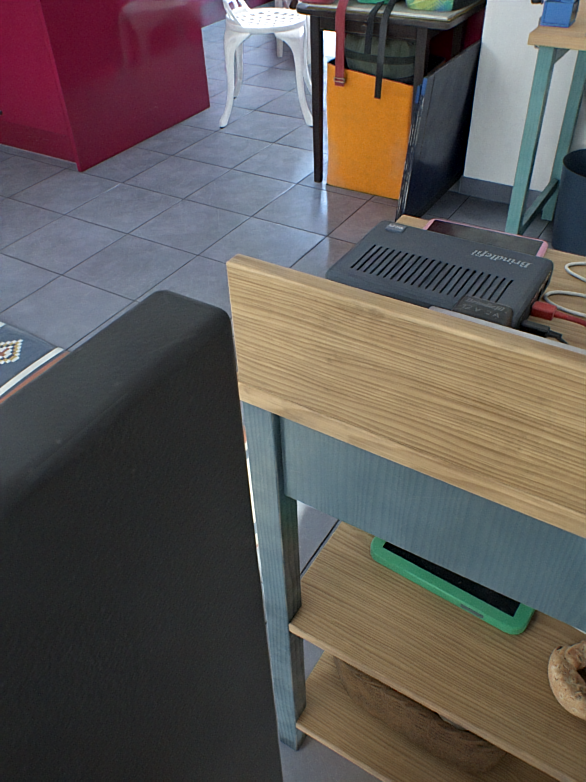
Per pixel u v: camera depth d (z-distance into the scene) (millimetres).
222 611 214
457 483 548
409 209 2416
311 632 870
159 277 2312
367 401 549
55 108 2857
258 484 720
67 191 2862
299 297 522
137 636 173
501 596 880
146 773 205
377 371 524
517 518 557
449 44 2629
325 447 639
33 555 129
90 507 140
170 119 3366
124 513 151
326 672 1130
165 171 2983
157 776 212
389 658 840
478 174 2635
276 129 3317
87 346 152
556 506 506
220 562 201
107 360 148
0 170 3057
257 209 2672
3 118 3076
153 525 163
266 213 2643
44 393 140
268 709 288
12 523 122
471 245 727
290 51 4343
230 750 264
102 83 2940
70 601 144
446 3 2221
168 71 3249
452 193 2716
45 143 3106
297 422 614
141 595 168
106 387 141
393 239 743
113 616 161
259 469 703
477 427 502
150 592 172
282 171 2938
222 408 172
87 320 2132
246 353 596
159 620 180
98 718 170
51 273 2358
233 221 2602
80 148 2953
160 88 3241
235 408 178
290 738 1119
